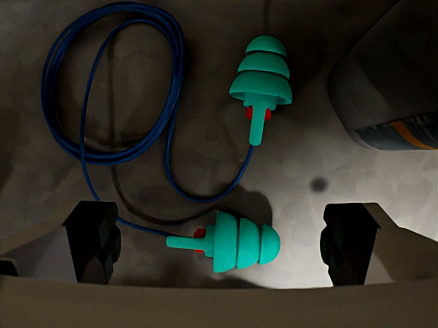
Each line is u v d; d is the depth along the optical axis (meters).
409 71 0.091
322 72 0.186
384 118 0.125
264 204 0.190
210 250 0.169
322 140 0.187
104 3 0.193
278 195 0.189
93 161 0.186
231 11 0.188
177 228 0.193
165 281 0.195
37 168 0.198
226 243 0.162
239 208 0.191
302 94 0.187
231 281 0.192
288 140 0.188
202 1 0.189
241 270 0.192
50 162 0.197
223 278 0.192
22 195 0.199
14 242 0.072
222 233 0.163
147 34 0.192
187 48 0.190
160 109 0.192
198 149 0.191
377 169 0.185
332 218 0.094
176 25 0.180
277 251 0.169
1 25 0.198
